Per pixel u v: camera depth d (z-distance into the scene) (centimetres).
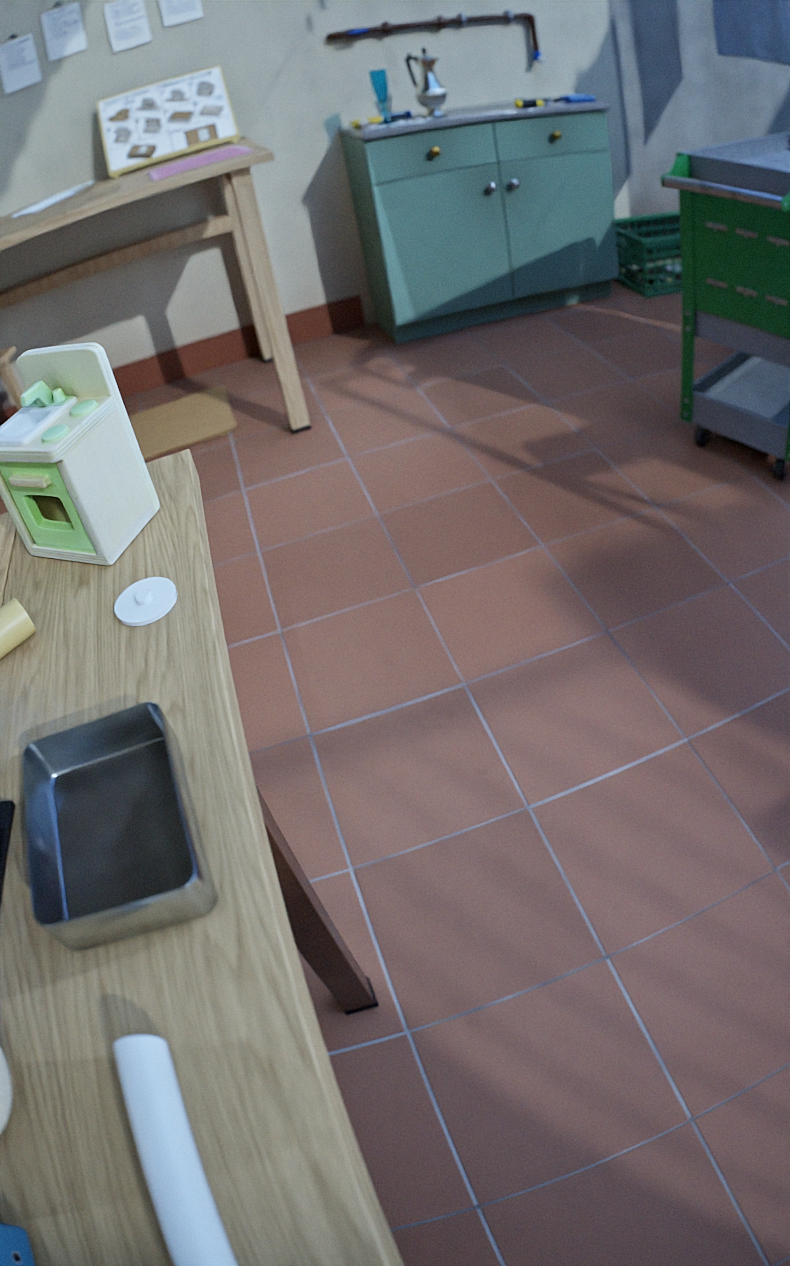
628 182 283.2
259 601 168.9
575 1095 78.3
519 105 222.6
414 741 132.5
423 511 186.0
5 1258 12.8
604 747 124.4
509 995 92.6
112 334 260.2
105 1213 16.6
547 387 227.1
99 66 201.7
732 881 99.4
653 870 104.3
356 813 122.1
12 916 27.7
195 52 209.9
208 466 220.8
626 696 132.2
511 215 246.4
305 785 128.1
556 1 229.2
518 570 163.8
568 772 121.8
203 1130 19.9
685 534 164.2
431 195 234.8
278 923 27.1
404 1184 70.9
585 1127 74.1
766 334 155.3
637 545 163.9
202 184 239.5
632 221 292.0
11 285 236.0
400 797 123.5
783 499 168.1
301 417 225.3
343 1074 85.7
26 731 36.9
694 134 276.3
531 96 251.8
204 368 279.6
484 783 123.1
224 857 29.7
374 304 283.6
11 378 218.1
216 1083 21.5
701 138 278.1
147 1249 15.5
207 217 247.1
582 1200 65.0
